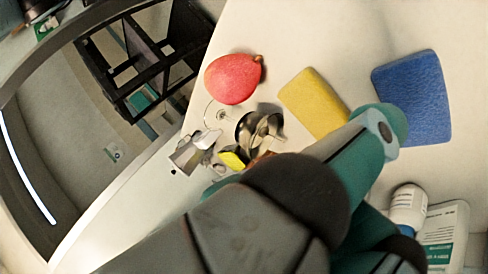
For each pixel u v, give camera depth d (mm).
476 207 92
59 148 1758
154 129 2564
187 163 506
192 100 460
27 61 529
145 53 1003
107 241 651
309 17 138
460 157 101
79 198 1781
